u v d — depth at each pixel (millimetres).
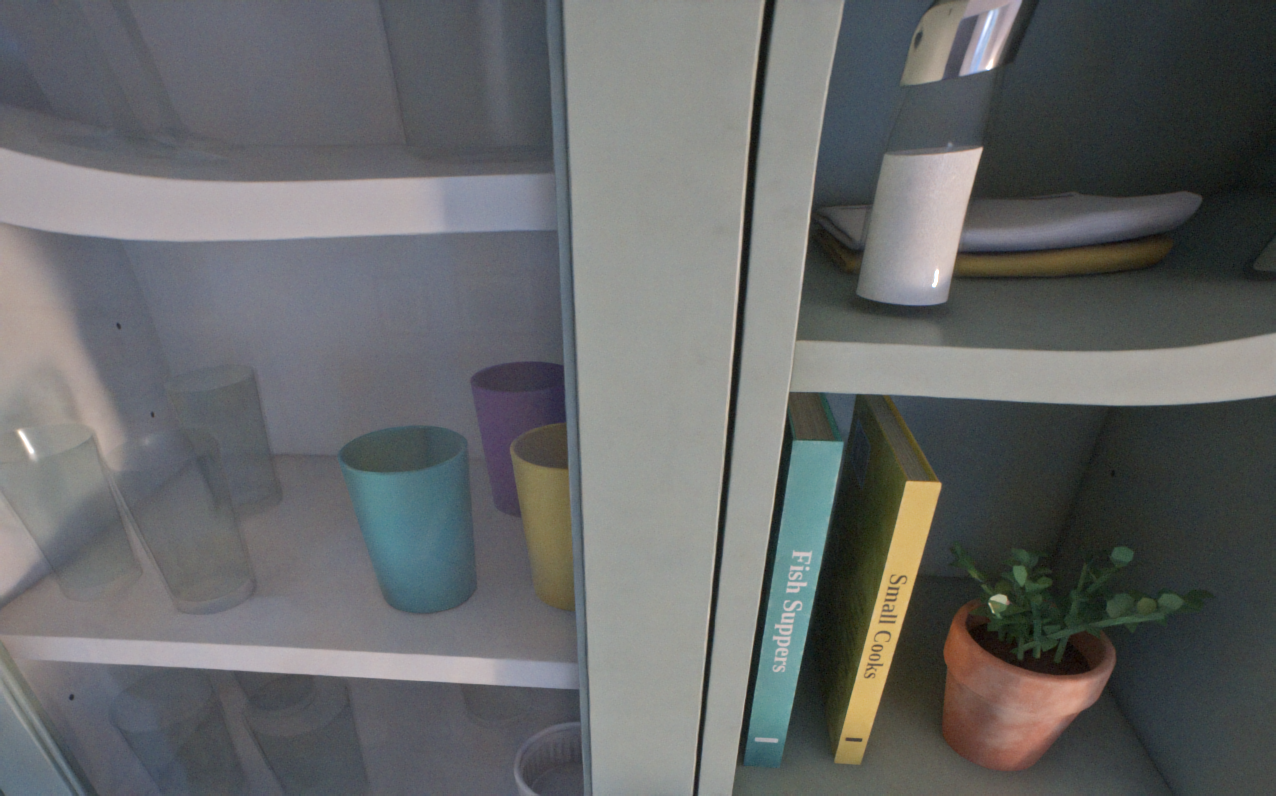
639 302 247
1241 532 393
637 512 296
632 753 382
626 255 238
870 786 443
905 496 345
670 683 350
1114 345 255
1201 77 426
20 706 422
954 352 256
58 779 456
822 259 385
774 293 241
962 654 419
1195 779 412
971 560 430
